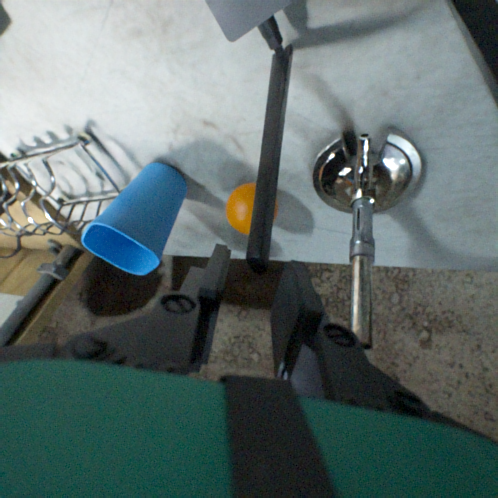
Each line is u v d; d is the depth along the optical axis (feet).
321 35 0.568
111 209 0.754
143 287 3.765
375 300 2.607
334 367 0.217
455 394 2.251
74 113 0.872
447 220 0.848
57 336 3.871
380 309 2.571
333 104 0.666
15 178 0.901
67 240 1.451
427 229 0.894
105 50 0.697
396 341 2.501
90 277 3.997
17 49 0.751
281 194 0.927
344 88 0.633
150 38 0.650
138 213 0.778
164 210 0.842
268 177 0.407
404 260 1.035
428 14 0.506
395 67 0.580
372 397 0.198
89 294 3.933
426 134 0.668
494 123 0.616
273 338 0.366
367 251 0.586
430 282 2.503
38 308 1.317
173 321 0.223
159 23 0.621
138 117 0.827
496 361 2.263
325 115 0.691
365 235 0.610
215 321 0.282
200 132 0.816
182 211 1.126
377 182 0.726
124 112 0.825
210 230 1.180
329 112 0.683
